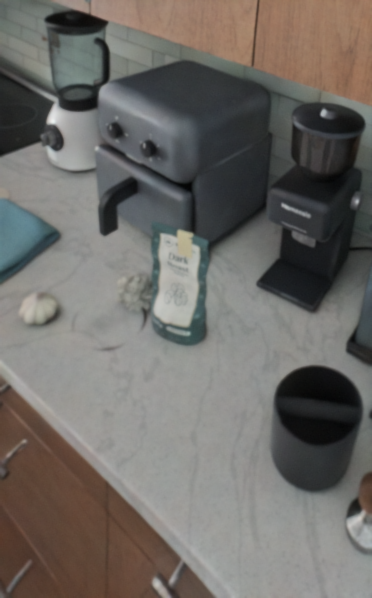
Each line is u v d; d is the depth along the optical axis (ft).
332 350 2.517
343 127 2.652
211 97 3.036
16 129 4.193
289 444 1.773
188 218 2.853
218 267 3.016
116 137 2.931
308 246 2.957
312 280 2.931
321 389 2.111
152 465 1.848
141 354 2.324
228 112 2.982
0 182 3.459
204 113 2.852
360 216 3.522
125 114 2.905
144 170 2.985
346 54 2.090
